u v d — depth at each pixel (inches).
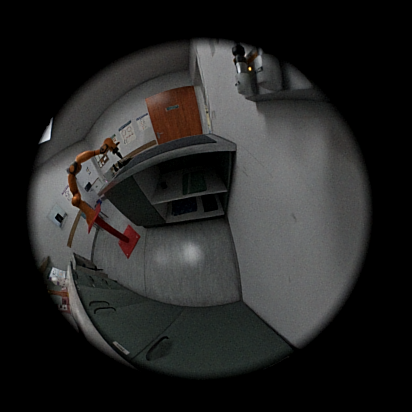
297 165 3.49
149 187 28.83
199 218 39.14
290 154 3.79
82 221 27.06
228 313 10.17
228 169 21.51
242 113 6.66
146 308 10.12
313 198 2.50
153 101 18.55
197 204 42.97
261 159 9.03
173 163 36.98
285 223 6.82
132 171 16.18
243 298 16.40
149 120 35.75
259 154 8.99
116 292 10.50
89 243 31.14
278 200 7.87
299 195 4.28
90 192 65.51
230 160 18.92
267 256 10.24
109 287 10.48
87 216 14.03
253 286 12.69
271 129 4.26
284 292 3.34
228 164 20.40
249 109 4.72
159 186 34.09
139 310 7.50
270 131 4.61
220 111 12.36
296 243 4.61
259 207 12.89
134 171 16.37
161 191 31.78
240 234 24.05
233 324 4.89
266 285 8.10
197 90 16.89
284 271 5.30
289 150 3.65
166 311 11.79
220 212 38.67
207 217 41.41
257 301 8.43
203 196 44.33
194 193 28.31
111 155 46.47
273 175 7.76
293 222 5.44
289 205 5.99
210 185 29.58
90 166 36.50
